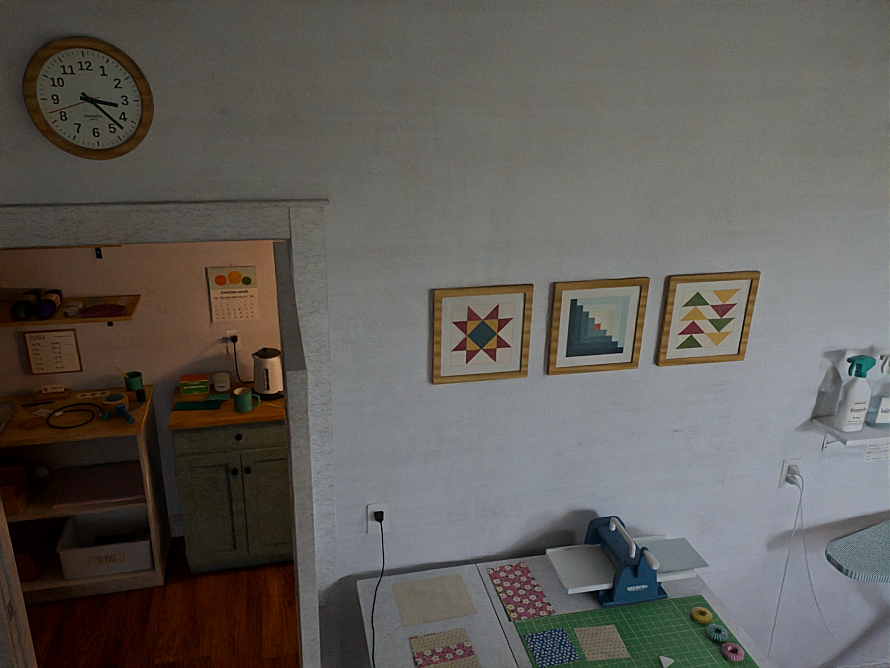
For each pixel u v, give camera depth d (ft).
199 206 6.387
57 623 11.707
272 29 6.109
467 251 7.175
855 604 10.240
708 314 7.980
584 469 8.457
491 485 8.264
